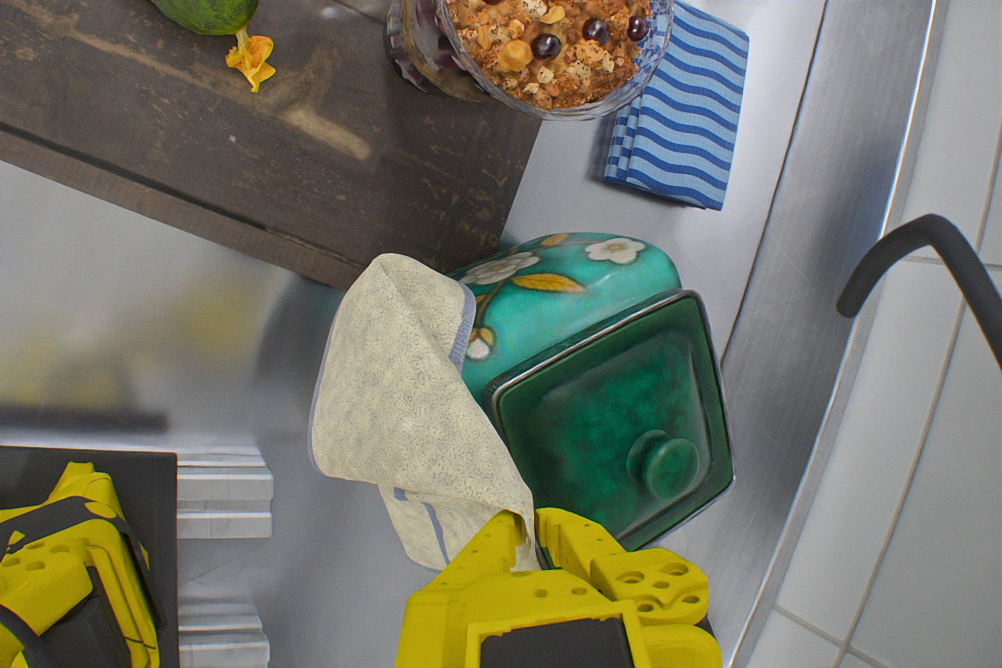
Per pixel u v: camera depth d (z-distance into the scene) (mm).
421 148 386
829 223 442
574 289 301
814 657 363
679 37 420
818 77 488
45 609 171
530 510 226
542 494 277
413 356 266
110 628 194
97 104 321
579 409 272
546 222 420
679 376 288
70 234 322
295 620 376
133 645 212
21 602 165
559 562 221
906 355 388
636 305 293
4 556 199
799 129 490
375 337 281
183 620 347
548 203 420
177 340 346
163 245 340
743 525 418
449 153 392
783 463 411
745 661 390
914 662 315
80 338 327
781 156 489
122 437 337
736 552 414
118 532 224
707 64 429
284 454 370
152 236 338
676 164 424
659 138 418
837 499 393
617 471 275
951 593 315
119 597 210
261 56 337
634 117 418
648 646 139
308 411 373
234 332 356
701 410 300
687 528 453
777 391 434
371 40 371
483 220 402
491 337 286
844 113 459
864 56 457
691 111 426
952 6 428
